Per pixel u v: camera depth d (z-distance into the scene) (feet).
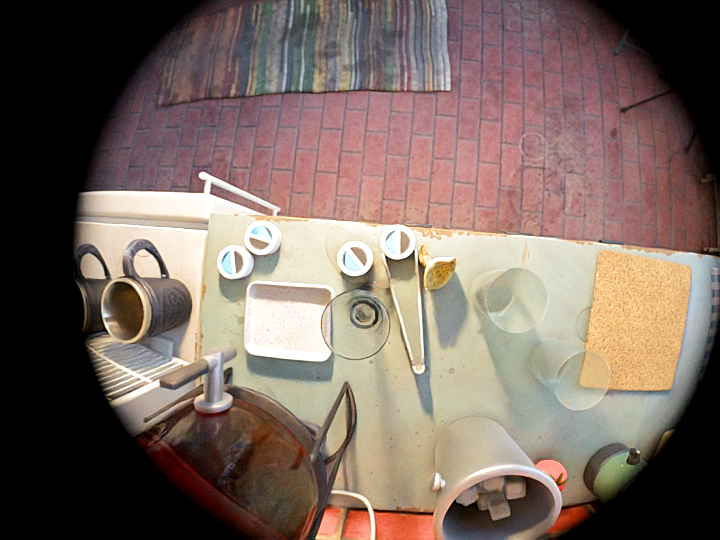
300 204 4.235
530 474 0.888
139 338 1.111
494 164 4.254
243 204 4.238
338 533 1.169
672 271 1.351
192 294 1.438
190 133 4.285
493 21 4.339
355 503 1.331
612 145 4.254
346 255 1.318
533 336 1.360
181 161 4.266
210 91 4.278
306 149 4.271
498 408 1.348
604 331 1.342
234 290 1.373
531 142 4.257
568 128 4.267
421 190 4.234
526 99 4.286
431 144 4.262
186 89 4.284
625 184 4.234
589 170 4.243
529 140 4.258
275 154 4.261
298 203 4.236
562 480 1.202
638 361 1.335
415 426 1.346
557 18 4.350
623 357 1.336
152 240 1.449
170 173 4.263
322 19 4.328
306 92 4.299
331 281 1.373
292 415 0.872
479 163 4.253
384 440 1.344
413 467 1.338
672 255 1.372
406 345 1.361
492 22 4.338
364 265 1.316
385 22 4.321
